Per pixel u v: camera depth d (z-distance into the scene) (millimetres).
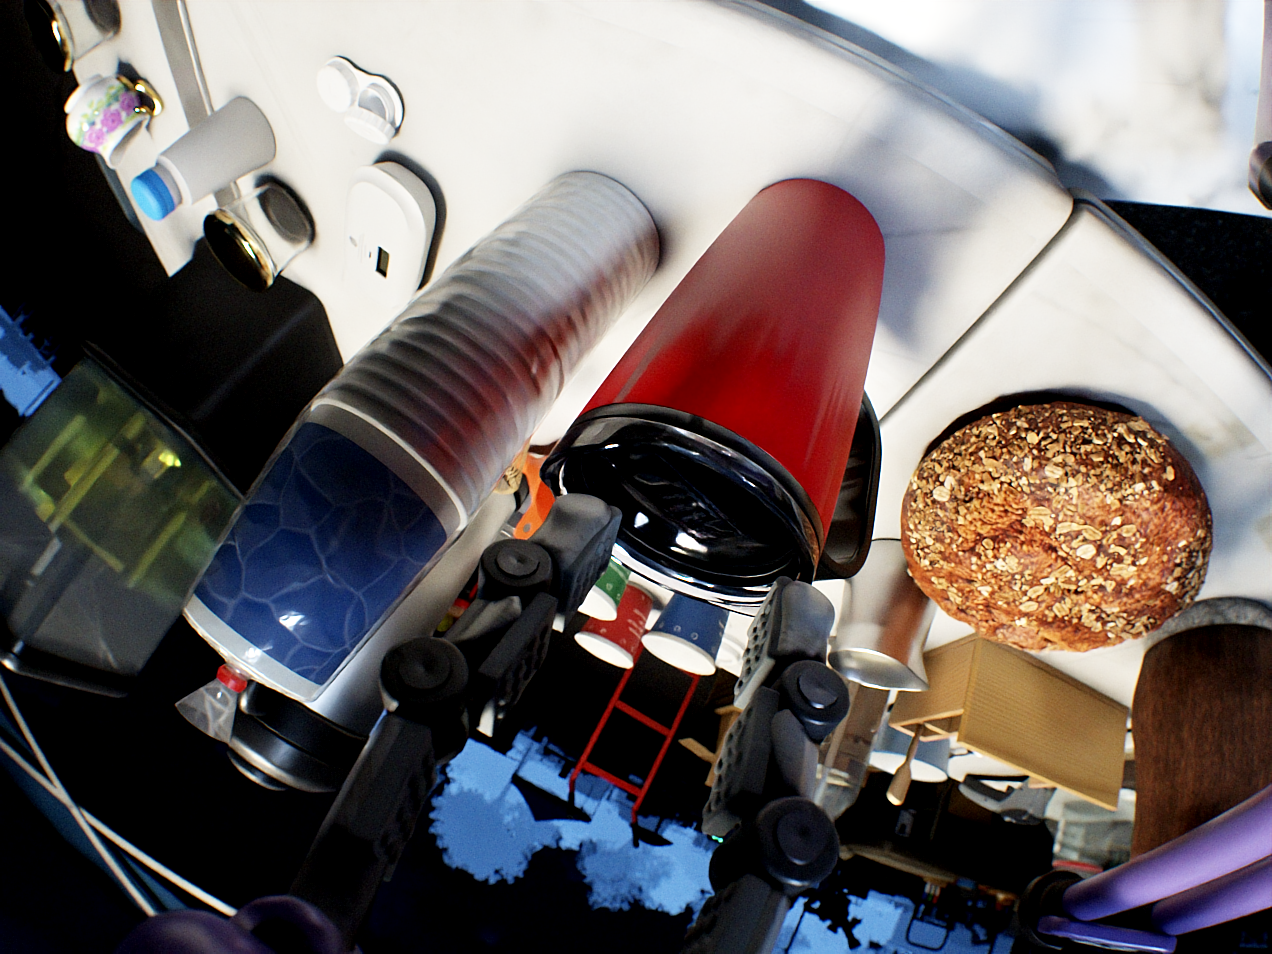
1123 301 182
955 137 175
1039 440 220
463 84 250
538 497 500
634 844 1983
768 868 58
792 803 65
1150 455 192
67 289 4728
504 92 246
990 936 5281
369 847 51
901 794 390
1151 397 203
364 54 253
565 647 4882
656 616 758
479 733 5340
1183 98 153
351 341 540
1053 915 153
